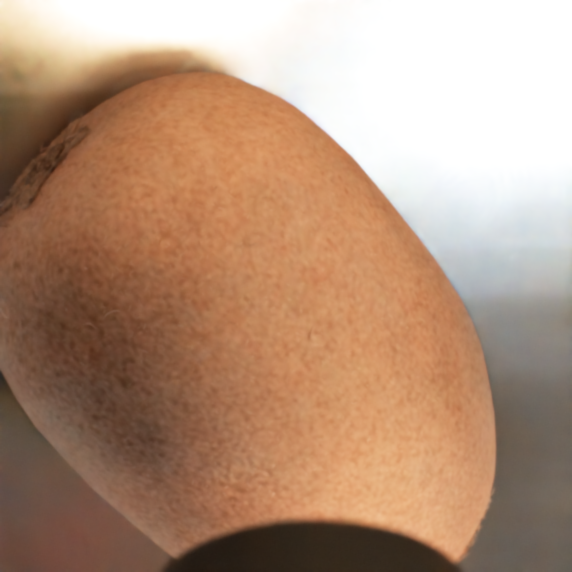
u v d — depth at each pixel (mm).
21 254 137
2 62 162
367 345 138
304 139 141
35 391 139
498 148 178
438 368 144
